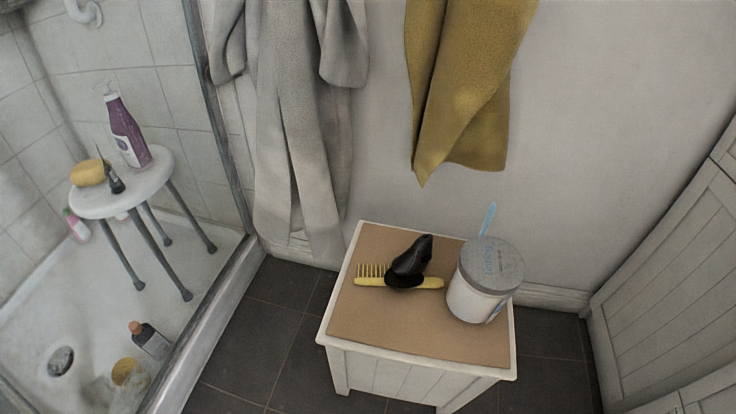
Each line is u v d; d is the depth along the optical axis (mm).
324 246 750
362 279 553
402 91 625
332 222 710
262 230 807
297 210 749
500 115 542
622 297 738
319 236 727
